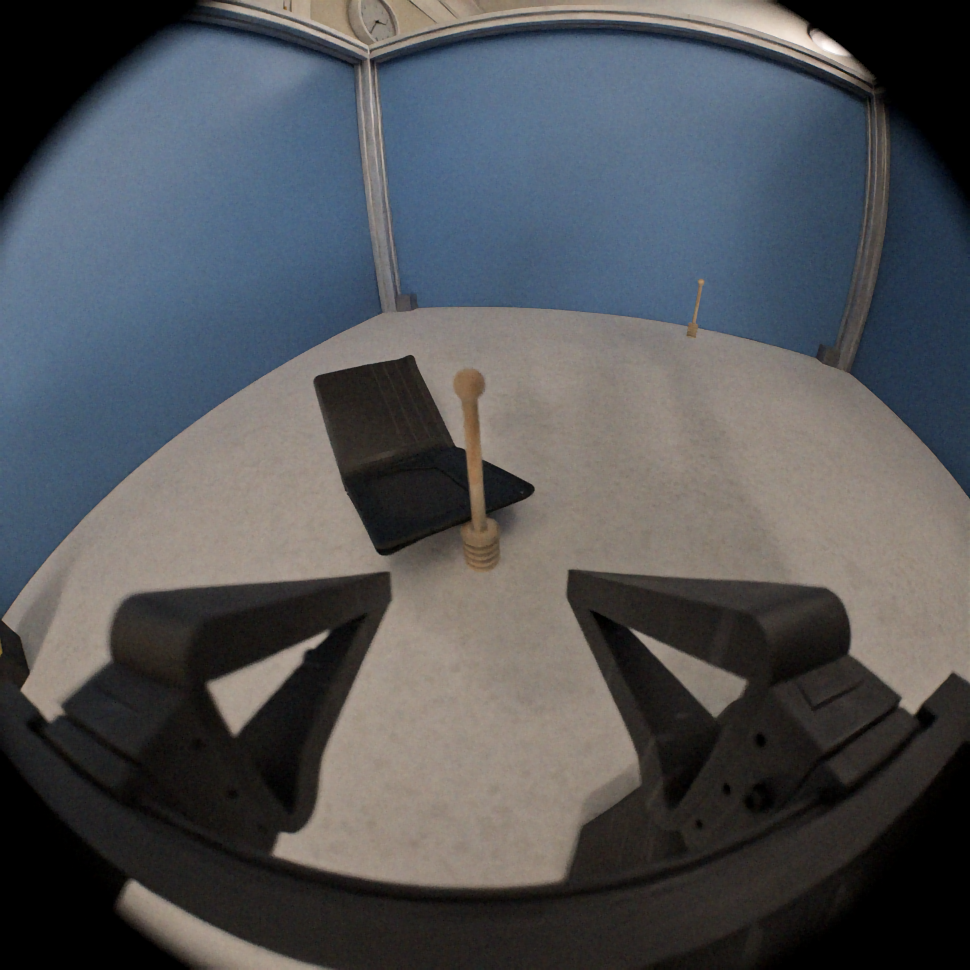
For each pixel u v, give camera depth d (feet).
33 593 0.494
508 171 1.688
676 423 0.991
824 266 1.333
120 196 0.553
